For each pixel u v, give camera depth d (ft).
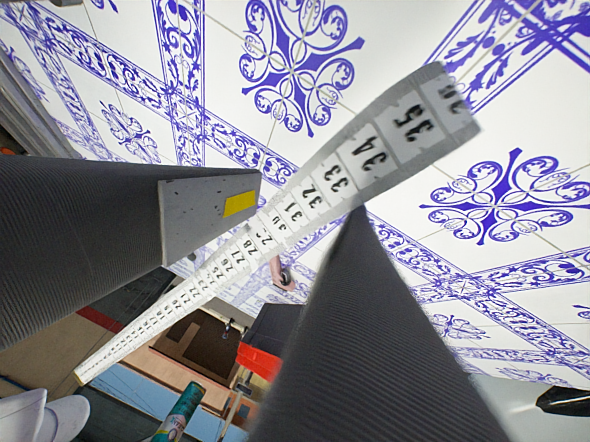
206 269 0.347
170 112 0.871
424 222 0.767
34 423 1.215
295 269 1.557
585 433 1.651
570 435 1.689
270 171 0.892
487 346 1.259
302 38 0.507
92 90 0.967
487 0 0.363
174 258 0.171
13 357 9.751
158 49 0.681
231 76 0.650
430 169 0.617
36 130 1.332
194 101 0.779
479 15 0.378
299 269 1.527
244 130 0.785
